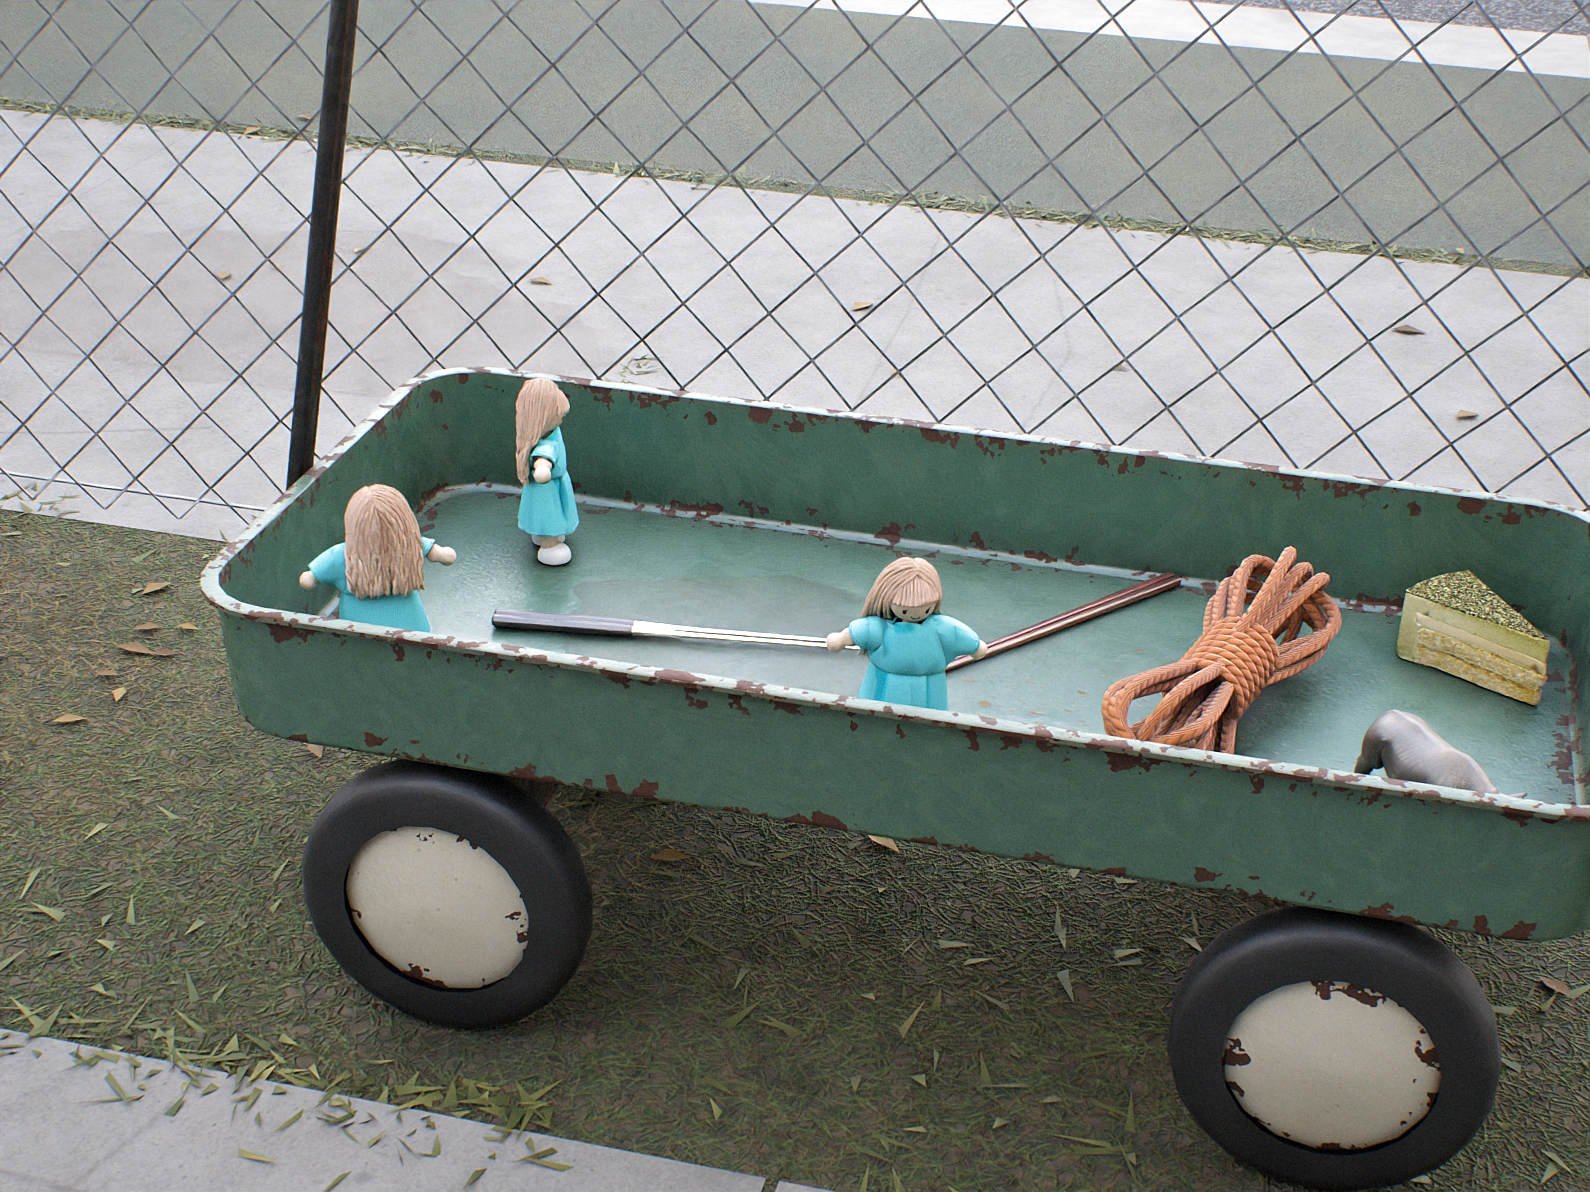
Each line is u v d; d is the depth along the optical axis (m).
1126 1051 1.511
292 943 1.585
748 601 1.613
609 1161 1.400
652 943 1.599
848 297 2.759
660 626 1.560
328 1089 1.451
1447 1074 1.332
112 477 2.243
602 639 1.557
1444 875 1.274
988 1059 1.499
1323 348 2.659
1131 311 2.748
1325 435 2.432
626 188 3.108
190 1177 1.375
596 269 2.818
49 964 1.556
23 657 1.925
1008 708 1.492
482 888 1.446
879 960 1.590
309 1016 1.515
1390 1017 1.329
